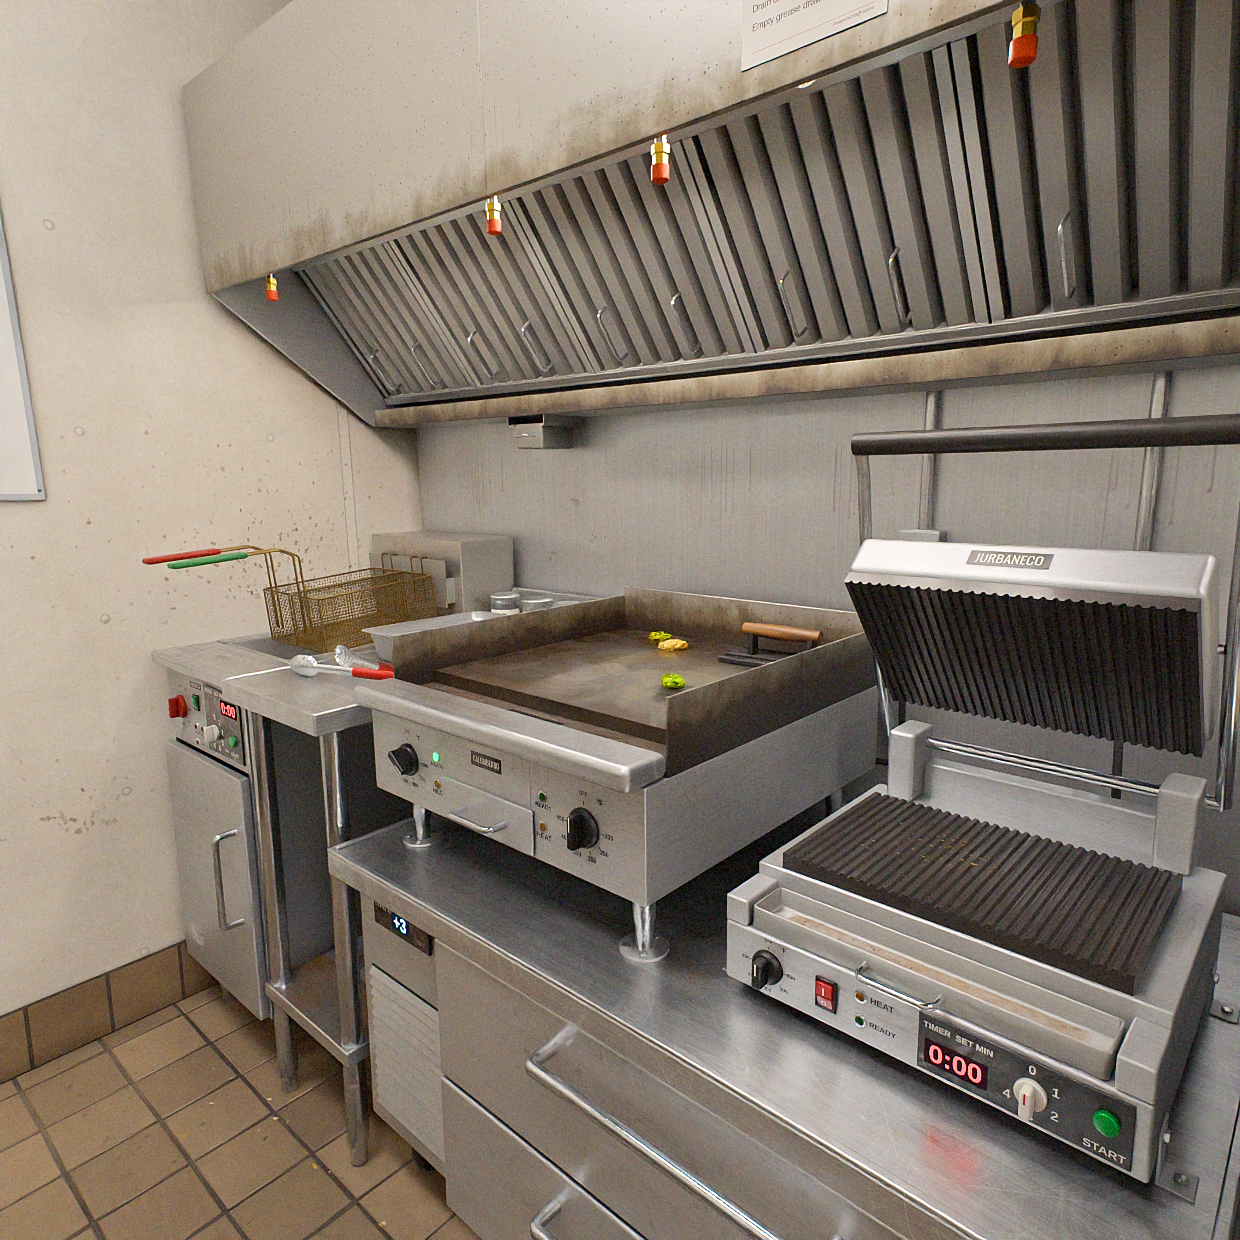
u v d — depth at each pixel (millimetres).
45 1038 1860
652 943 1095
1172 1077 781
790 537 1602
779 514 1611
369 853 1387
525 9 1133
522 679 1393
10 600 1720
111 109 1760
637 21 1016
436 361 1999
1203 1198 737
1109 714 997
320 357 2108
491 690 1363
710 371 1667
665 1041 916
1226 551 1152
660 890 1031
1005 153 1037
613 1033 963
